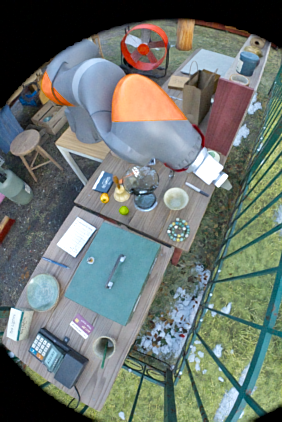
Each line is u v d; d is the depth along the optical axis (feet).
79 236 2.456
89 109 1.239
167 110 1.051
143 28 6.404
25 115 7.412
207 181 1.378
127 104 0.982
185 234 2.770
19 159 6.507
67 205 5.905
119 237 2.198
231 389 4.289
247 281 5.144
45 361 1.819
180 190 2.839
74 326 2.094
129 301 1.958
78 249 2.394
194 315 4.946
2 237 5.358
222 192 6.279
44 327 2.067
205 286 5.224
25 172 6.302
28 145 4.889
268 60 10.052
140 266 2.092
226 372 1.875
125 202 2.911
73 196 6.027
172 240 2.729
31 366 1.874
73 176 6.297
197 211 2.910
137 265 2.094
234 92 2.235
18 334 1.820
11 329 1.806
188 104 3.181
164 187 3.036
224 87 2.230
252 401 1.223
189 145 1.191
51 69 1.380
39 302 2.127
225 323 4.802
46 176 6.265
